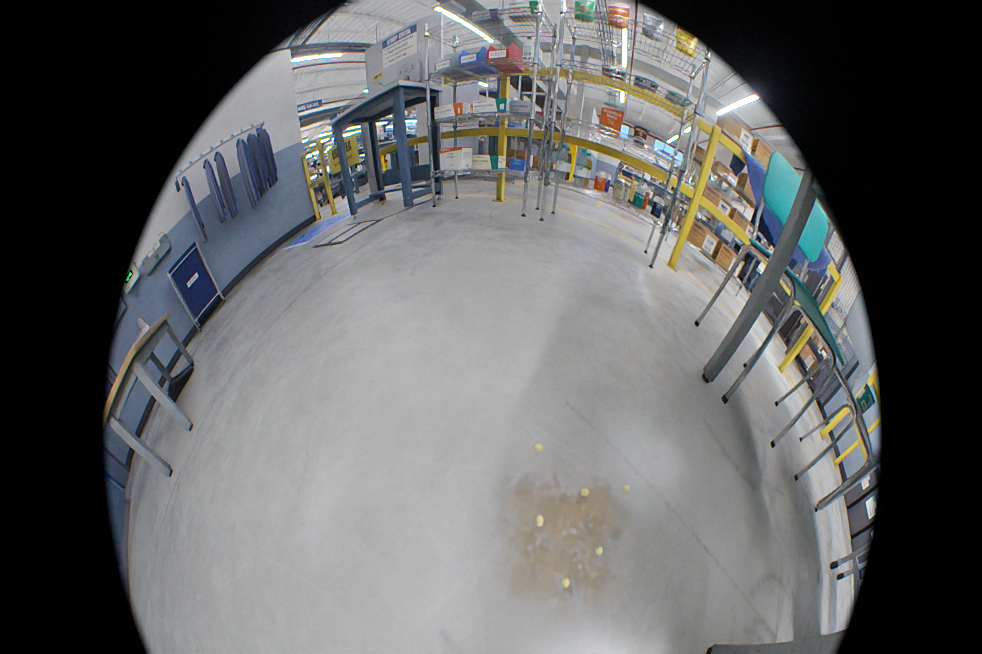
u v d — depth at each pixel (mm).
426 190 1220
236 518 273
